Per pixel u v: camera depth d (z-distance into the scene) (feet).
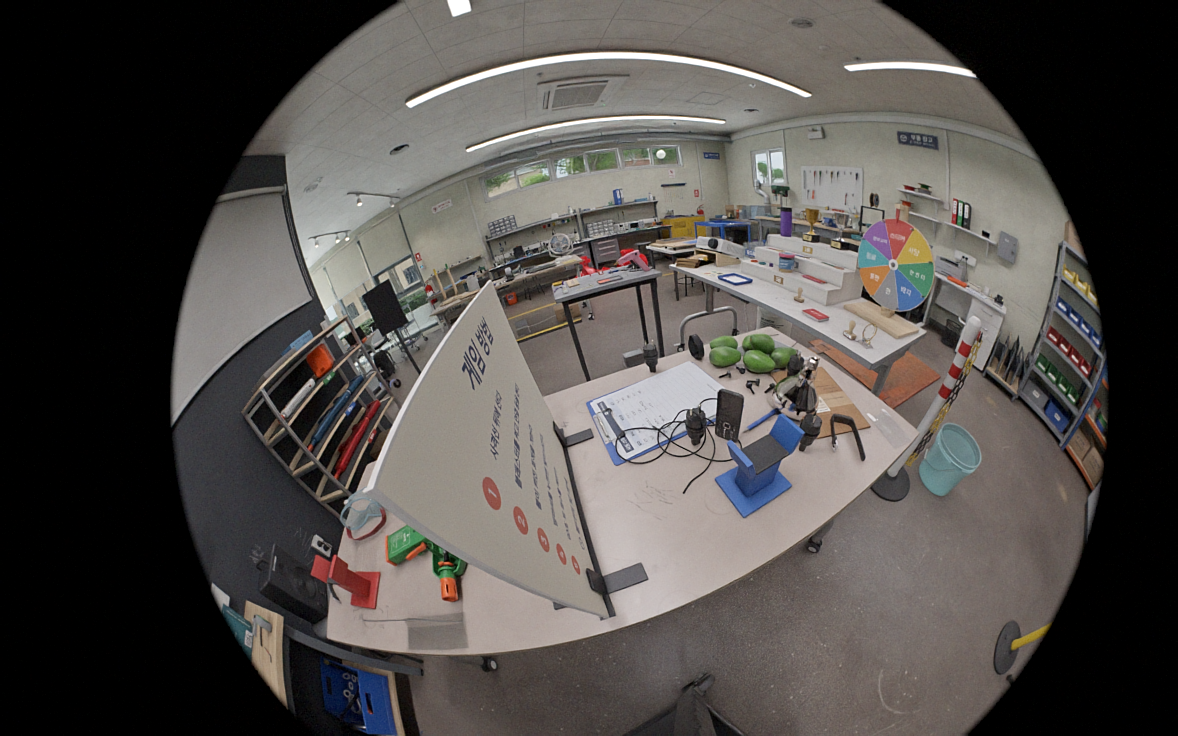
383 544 1.277
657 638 2.419
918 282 1.924
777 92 5.180
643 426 1.888
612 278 5.110
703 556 1.160
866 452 1.382
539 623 0.967
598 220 14.683
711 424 1.828
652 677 2.036
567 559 0.869
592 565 1.179
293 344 2.103
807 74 3.235
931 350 5.609
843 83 2.931
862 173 6.590
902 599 1.834
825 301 3.103
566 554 0.887
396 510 0.247
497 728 1.350
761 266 4.080
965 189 2.624
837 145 6.753
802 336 7.016
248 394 1.171
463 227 11.928
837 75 2.617
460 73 2.232
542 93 4.786
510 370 1.149
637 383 2.286
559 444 1.760
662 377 2.295
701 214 15.845
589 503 1.490
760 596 2.592
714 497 1.403
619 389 2.277
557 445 1.672
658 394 2.130
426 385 0.427
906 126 3.123
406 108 2.426
